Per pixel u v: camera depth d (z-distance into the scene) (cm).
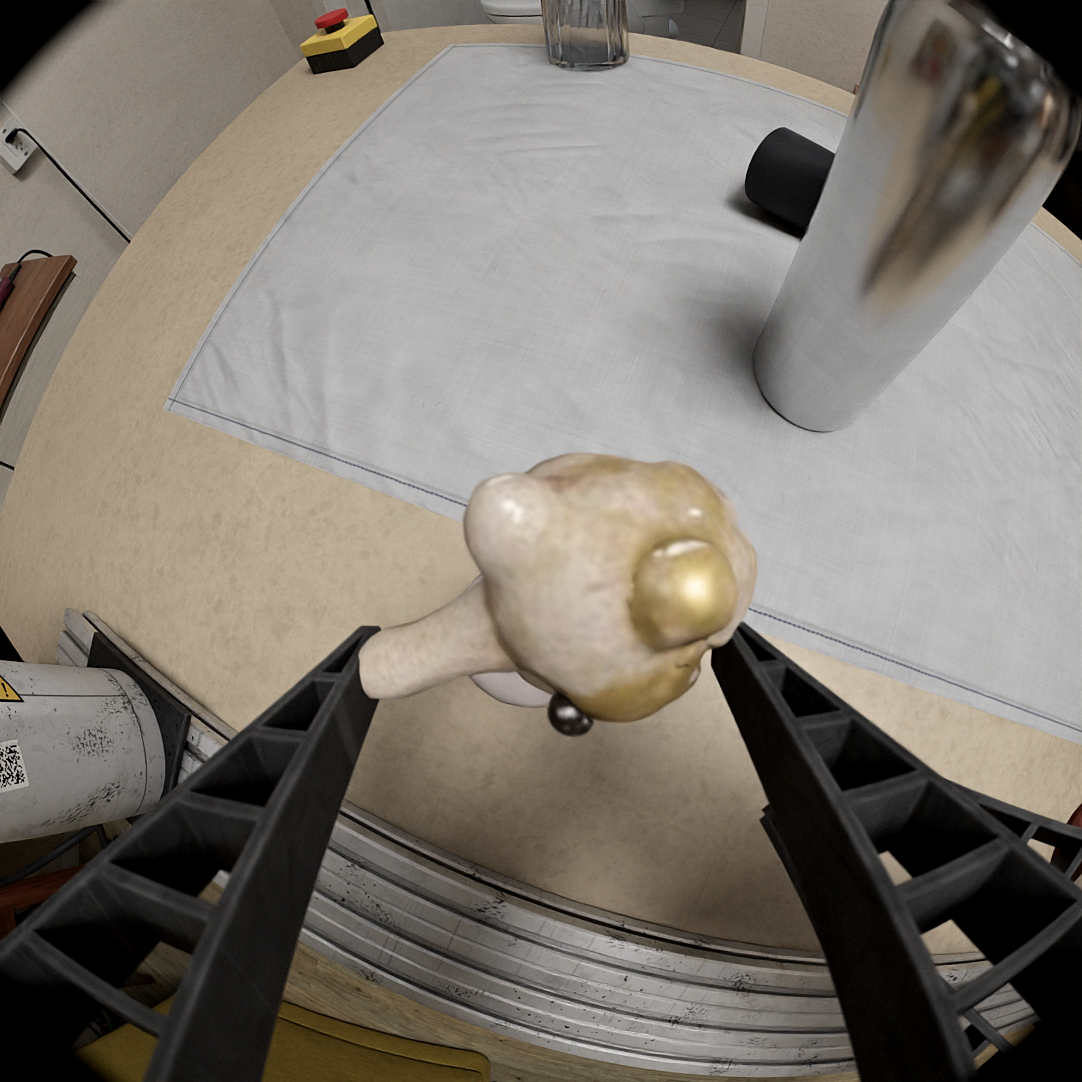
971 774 20.8
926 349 26.2
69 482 32.0
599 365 28.0
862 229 13.1
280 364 30.7
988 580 23.0
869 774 6.0
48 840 86.0
